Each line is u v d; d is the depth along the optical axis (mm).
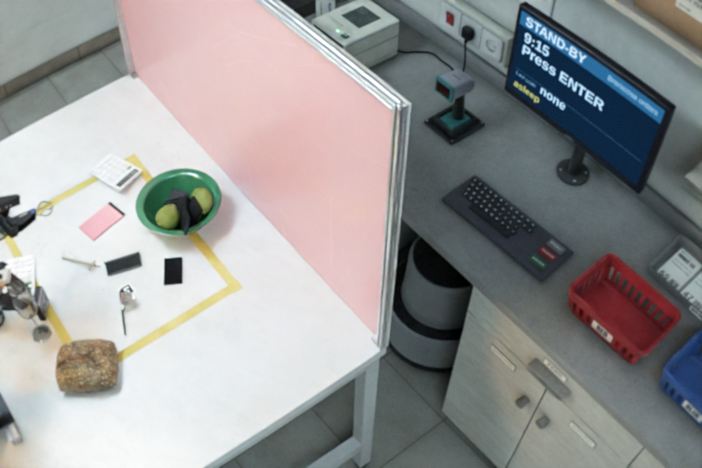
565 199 2113
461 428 2539
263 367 1911
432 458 2592
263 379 1889
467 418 2459
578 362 1791
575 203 2104
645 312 1862
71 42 3828
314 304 2029
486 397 2272
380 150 1482
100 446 1758
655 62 1833
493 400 2244
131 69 2582
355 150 1564
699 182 1622
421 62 2470
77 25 3783
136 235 2164
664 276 1943
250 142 2017
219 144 2228
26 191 2267
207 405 1840
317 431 2655
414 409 2711
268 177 2035
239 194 2262
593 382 1756
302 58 1550
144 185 2175
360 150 1547
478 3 2278
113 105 2507
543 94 1994
